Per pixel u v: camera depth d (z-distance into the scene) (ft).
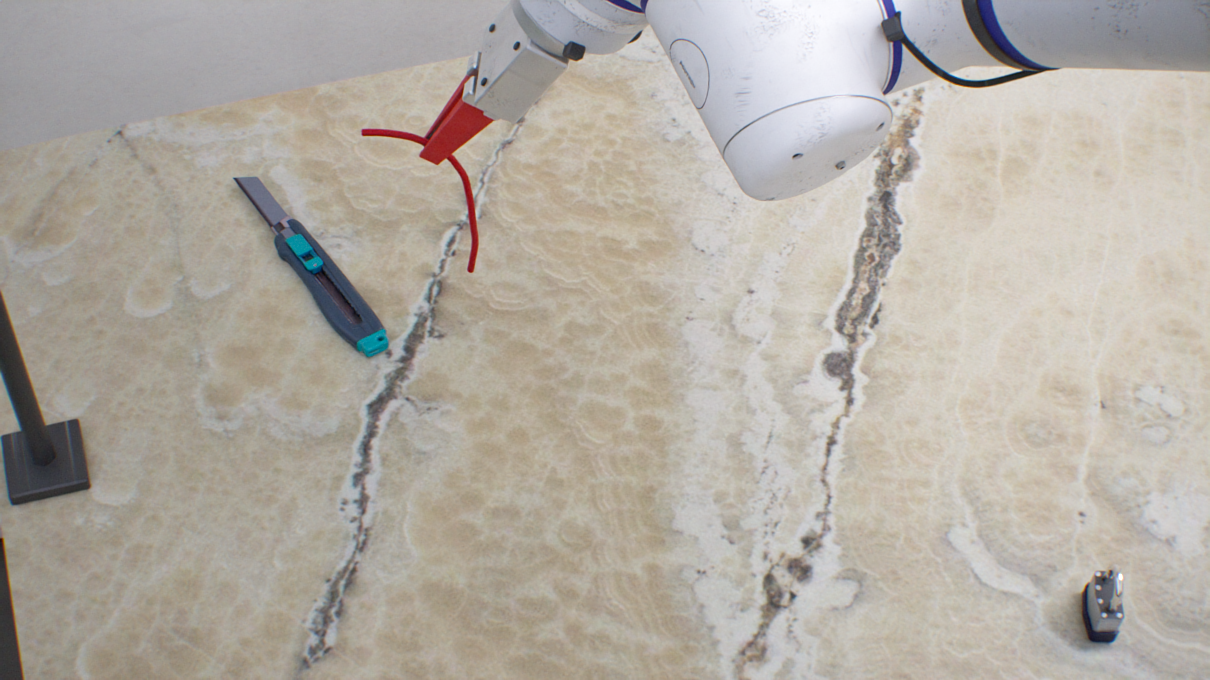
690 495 4.214
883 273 4.695
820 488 4.241
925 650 3.964
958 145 5.026
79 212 4.722
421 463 4.241
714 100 3.328
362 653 3.901
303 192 4.799
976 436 4.360
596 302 4.588
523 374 4.427
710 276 4.662
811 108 3.229
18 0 5.425
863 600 4.044
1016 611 4.037
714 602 4.026
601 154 4.937
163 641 3.893
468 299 4.577
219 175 4.829
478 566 4.062
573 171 4.890
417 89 5.079
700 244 4.734
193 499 4.143
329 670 3.870
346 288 4.526
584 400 4.383
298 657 3.887
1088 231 4.831
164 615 3.937
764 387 4.432
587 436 4.313
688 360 4.478
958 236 4.795
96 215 4.717
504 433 4.308
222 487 4.169
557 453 4.277
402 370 4.419
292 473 4.205
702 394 4.410
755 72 3.263
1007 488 4.261
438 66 5.146
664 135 4.997
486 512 4.159
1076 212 4.876
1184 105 5.193
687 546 4.121
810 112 3.227
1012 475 4.287
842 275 4.684
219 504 4.138
